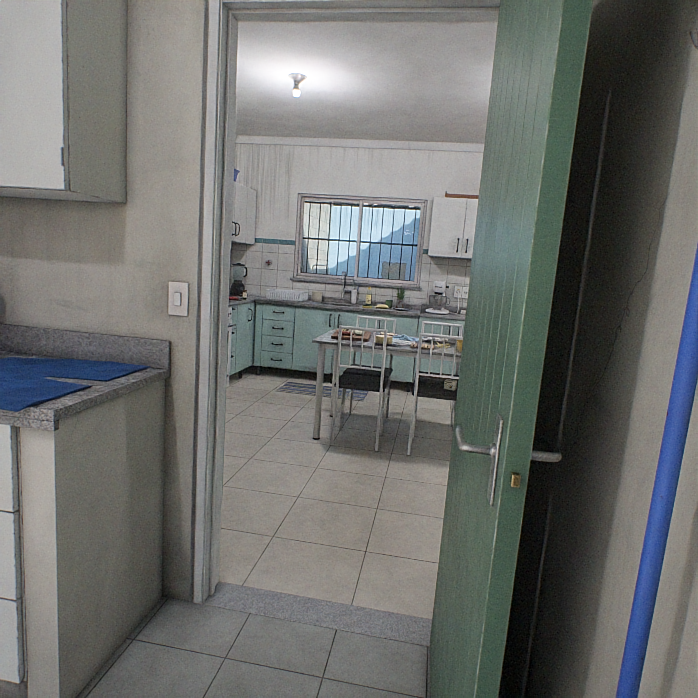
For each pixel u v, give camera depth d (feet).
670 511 1.954
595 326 3.631
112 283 6.006
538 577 4.526
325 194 19.565
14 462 4.384
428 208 18.989
